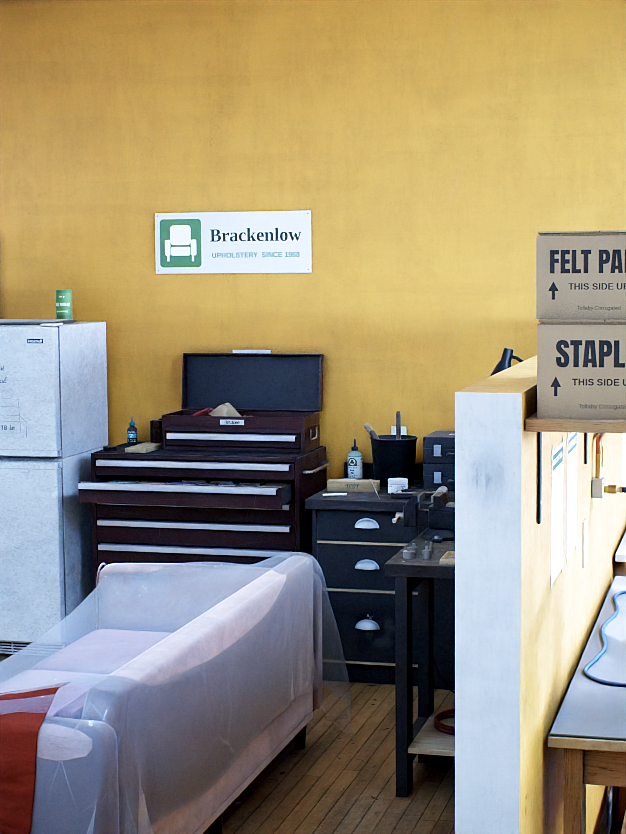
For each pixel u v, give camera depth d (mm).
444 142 7093
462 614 2938
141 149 7463
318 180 7257
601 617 4325
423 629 5618
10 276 7694
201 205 7412
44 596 7087
